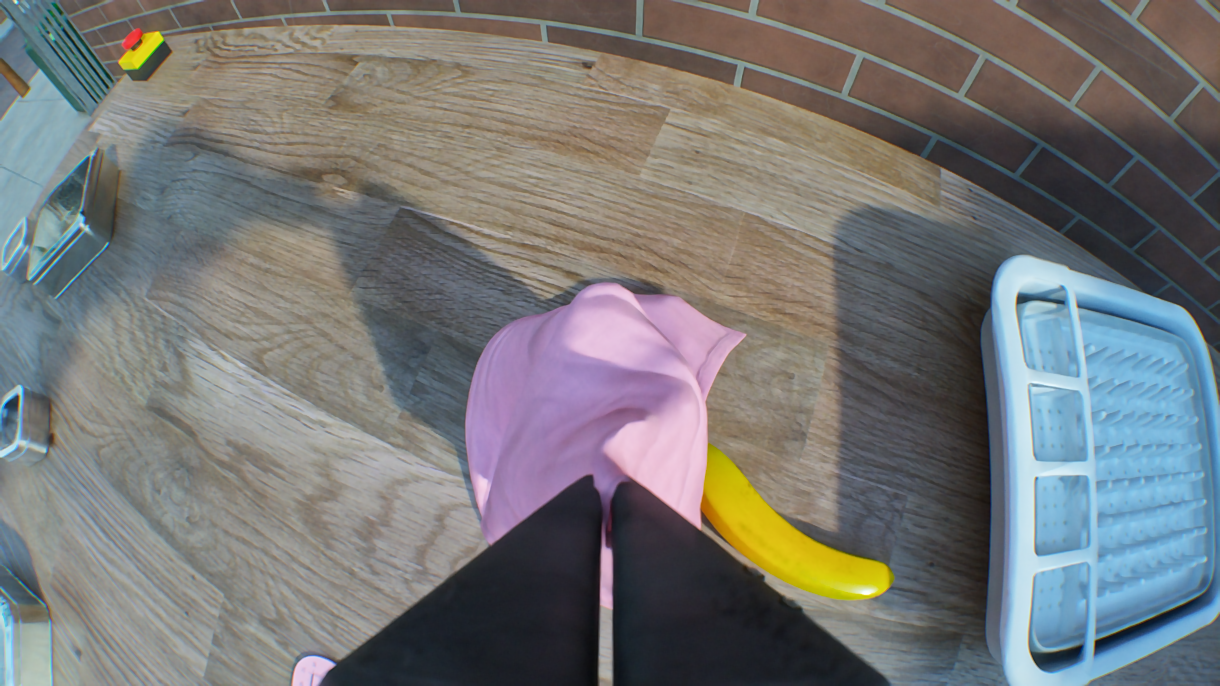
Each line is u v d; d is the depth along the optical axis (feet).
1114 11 0.725
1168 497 0.856
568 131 1.412
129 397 1.138
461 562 1.019
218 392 1.148
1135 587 0.780
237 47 1.730
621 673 0.198
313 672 0.900
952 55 1.205
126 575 0.943
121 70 2.524
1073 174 1.296
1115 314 1.030
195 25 1.984
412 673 0.173
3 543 0.904
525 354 0.806
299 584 0.984
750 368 1.164
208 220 1.354
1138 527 0.838
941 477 1.061
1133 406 0.963
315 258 1.282
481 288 1.239
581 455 0.451
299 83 1.567
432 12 1.759
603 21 1.627
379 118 1.462
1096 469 0.908
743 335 1.169
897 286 1.237
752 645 0.199
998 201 1.352
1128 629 0.732
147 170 1.479
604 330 0.561
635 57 1.744
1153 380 0.991
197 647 0.896
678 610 0.229
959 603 0.948
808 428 1.113
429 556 1.022
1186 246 1.149
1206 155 0.822
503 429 1.014
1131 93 0.889
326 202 1.349
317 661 0.911
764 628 0.210
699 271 1.250
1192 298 1.304
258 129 1.491
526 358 0.804
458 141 1.409
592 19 1.631
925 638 0.926
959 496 1.042
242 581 0.976
